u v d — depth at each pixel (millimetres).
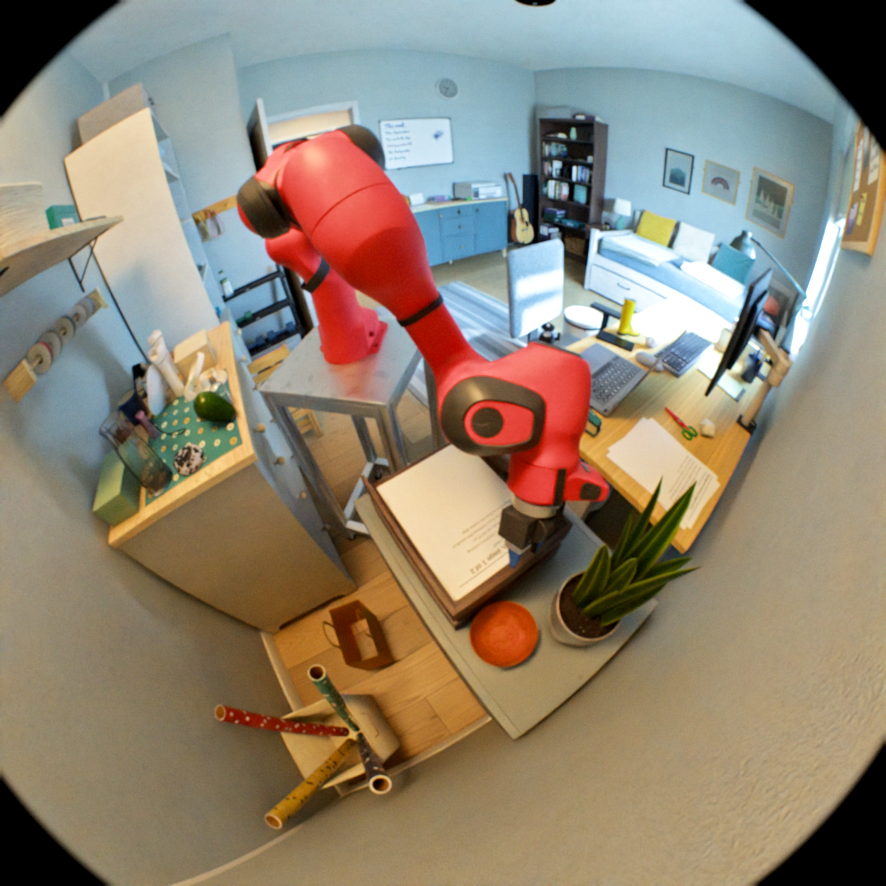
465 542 581
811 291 910
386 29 1161
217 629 815
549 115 2459
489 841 149
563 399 328
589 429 776
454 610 463
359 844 232
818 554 130
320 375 811
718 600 294
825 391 275
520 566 498
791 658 90
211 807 270
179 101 812
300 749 676
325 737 866
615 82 1669
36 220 181
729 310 1774
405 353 833
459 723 927
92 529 466
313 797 568
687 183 1941
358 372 799
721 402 823
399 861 158
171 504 564
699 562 535
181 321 1127
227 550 755
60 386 464
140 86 349
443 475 680
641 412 822
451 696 1000
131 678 353
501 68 2127
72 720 154
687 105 1282
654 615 536
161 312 1039
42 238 201
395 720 948
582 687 499
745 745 70
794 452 331
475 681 496
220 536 713
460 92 2266
